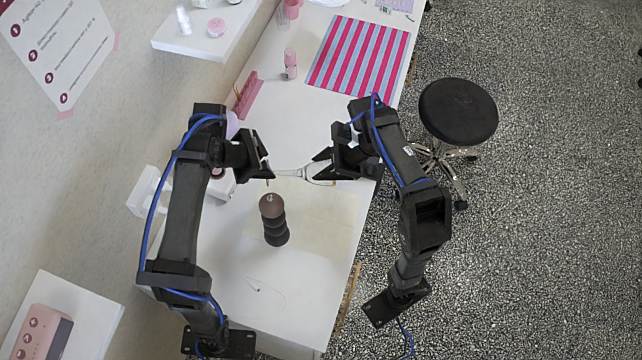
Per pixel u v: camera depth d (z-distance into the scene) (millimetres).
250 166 891
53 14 612
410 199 757
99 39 743
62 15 631
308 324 1098
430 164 2061
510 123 2345
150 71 947
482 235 2031
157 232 1210
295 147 1346
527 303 1877
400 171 806
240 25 925
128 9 799
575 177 2192
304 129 1378
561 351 1771
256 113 1404
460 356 1769
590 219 2077
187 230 714
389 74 1489
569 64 2584
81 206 834
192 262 711
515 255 1985
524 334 1811
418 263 873
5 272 656
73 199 803
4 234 637
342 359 1762
